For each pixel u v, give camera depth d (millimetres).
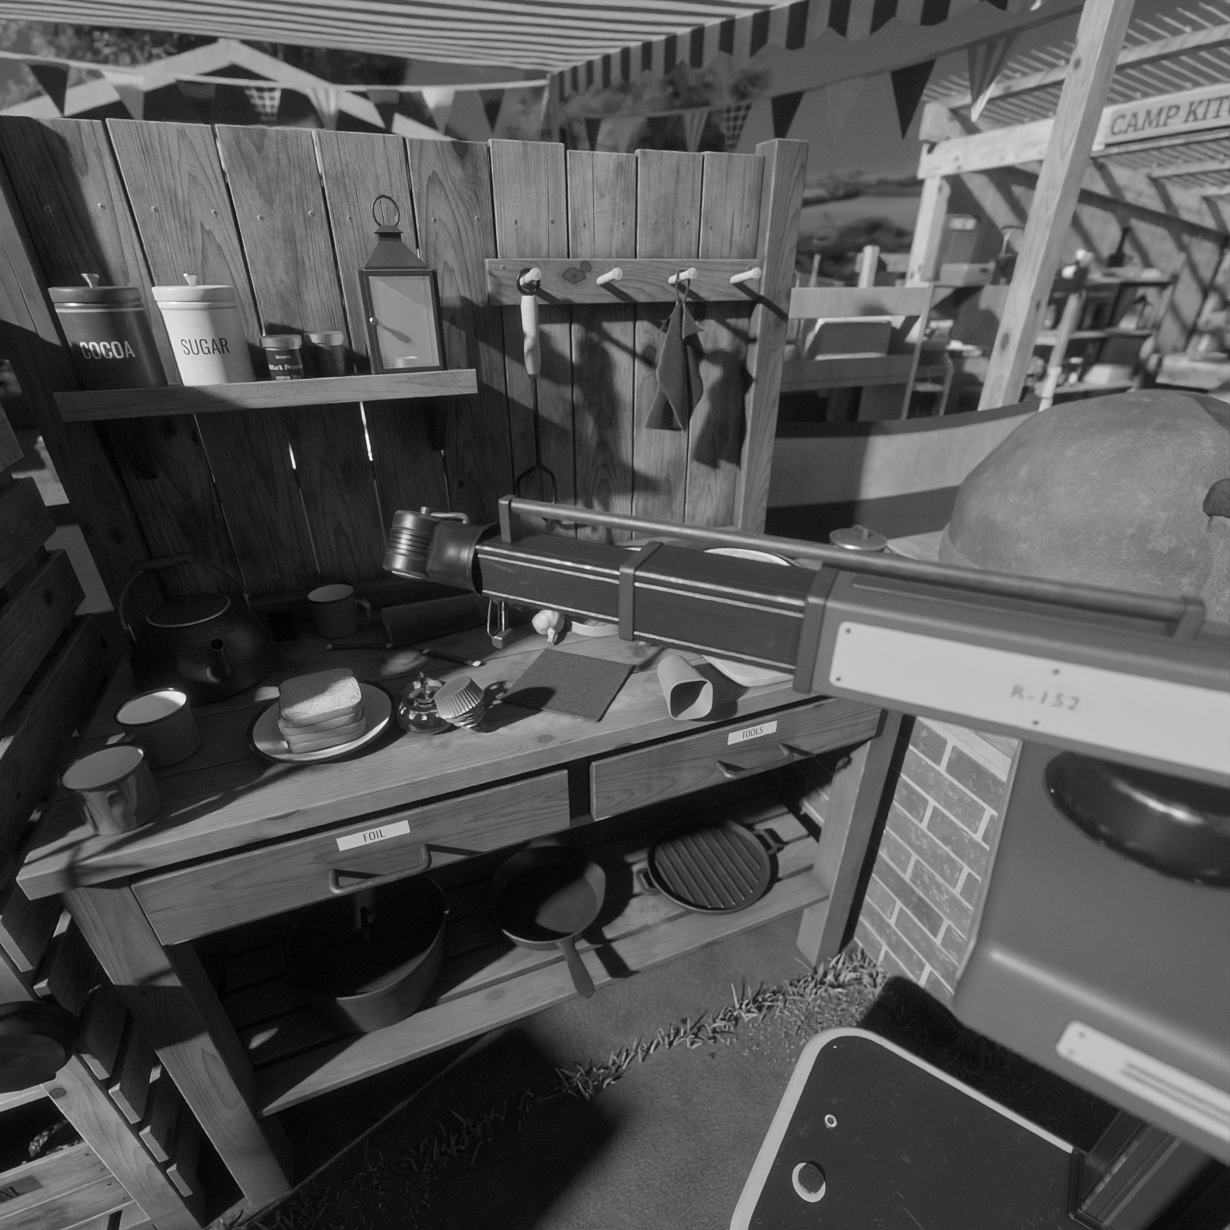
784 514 1748
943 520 1968
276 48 9045
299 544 1175
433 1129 1257
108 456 992
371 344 958
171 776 841
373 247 1015
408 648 1126
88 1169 1002
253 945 1315
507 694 996
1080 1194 946
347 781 832
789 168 1168
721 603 582
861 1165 993
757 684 1016
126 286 889
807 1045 1155
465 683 877
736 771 1084
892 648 524
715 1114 1278
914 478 1839
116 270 915
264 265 975
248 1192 1129
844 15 1964
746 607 573
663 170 1120
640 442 1335
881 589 543
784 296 1276
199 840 758
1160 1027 387
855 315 1614
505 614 846
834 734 1139
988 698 508
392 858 894
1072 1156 997
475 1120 1270
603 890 1377
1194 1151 791
